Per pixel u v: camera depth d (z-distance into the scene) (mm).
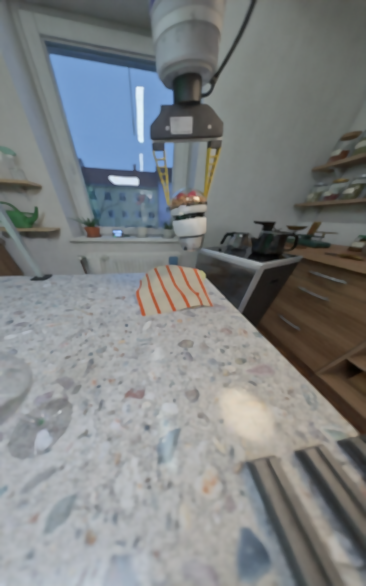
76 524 139
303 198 1318
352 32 797
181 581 119
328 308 773
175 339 354
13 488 157
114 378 265
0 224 1110
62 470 168
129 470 170
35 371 273
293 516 135
